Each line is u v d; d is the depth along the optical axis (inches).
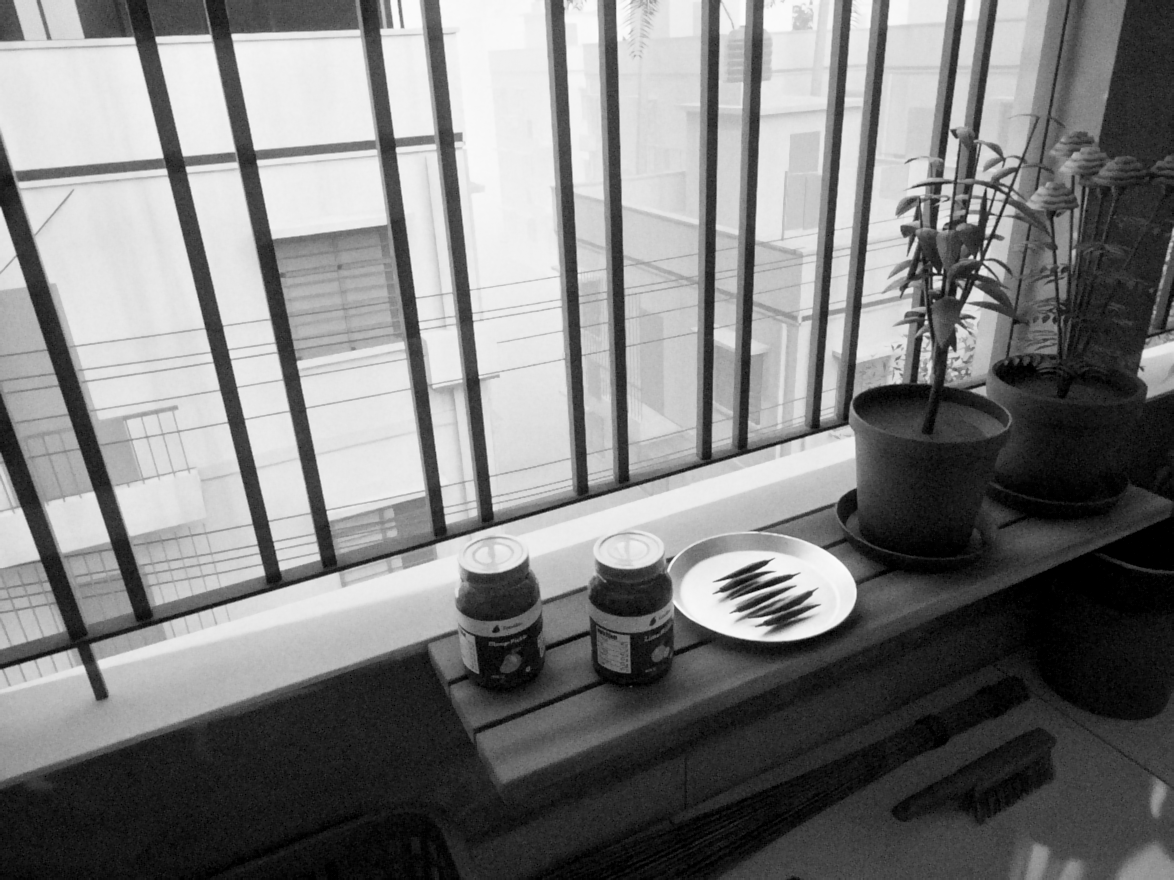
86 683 30.81
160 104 24.40
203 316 26.96
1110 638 45.39
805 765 45.40
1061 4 39.23
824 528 38.28
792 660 30.21
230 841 31.56
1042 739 43.27
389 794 34.28
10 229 23.82
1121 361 36.20
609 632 28.42
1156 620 43.90
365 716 32.36
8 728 28.85
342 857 33.05
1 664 27.70
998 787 42.12
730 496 41.39
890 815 42.24
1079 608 46.20
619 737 27.31
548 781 26.52
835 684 45.43
